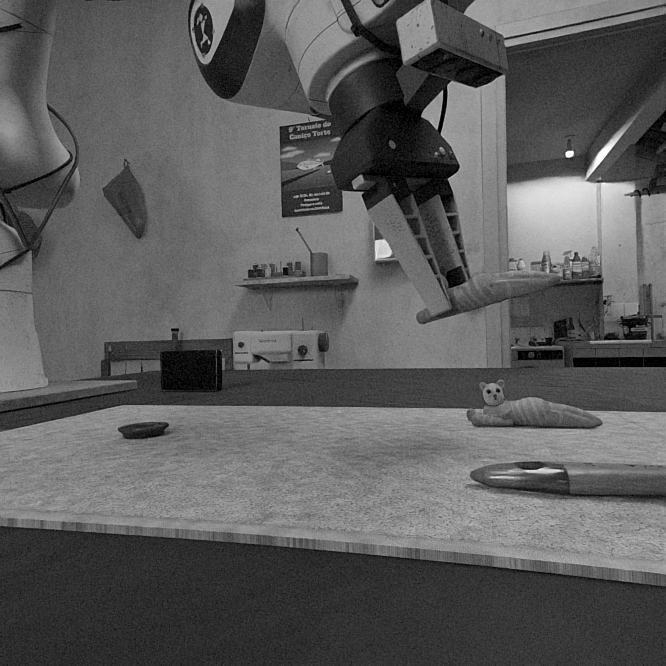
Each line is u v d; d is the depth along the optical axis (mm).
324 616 137
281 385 793
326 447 325
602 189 4700
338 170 313
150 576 164
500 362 1875
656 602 143
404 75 316
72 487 254
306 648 124
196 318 2241
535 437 341
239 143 2184
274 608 142
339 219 2058
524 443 323
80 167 2412
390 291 1999
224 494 233
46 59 680
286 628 132
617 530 183
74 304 2422
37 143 700
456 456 293
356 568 164
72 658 124
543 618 135
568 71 3303
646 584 152
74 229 2422
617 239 4664
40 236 2405
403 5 296
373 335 2017
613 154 4174
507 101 3680
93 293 2392
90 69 2394
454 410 466
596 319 4833
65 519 209
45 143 711
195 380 728
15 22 625
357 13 303
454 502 214
